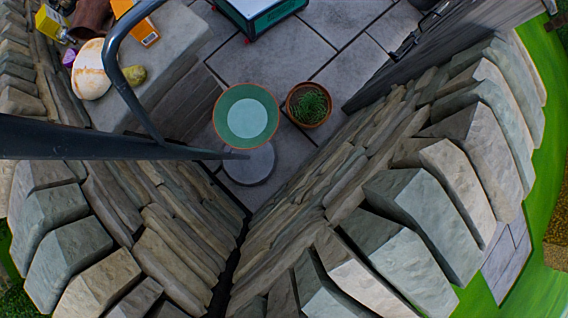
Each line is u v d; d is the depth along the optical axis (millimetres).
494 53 250
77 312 176
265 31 1238
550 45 1571
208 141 1265
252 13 999
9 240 1020
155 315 279
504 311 1319
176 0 502
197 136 1262
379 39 1346
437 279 202
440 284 204
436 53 462
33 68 344
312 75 1316
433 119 362
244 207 1292
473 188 237
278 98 1294
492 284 1357
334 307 216
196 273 480
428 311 212
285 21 1314
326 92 1096
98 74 415
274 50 1303
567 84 1592
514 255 1387
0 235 890
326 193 485
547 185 1405
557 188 1435
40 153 67
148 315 284
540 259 1384
